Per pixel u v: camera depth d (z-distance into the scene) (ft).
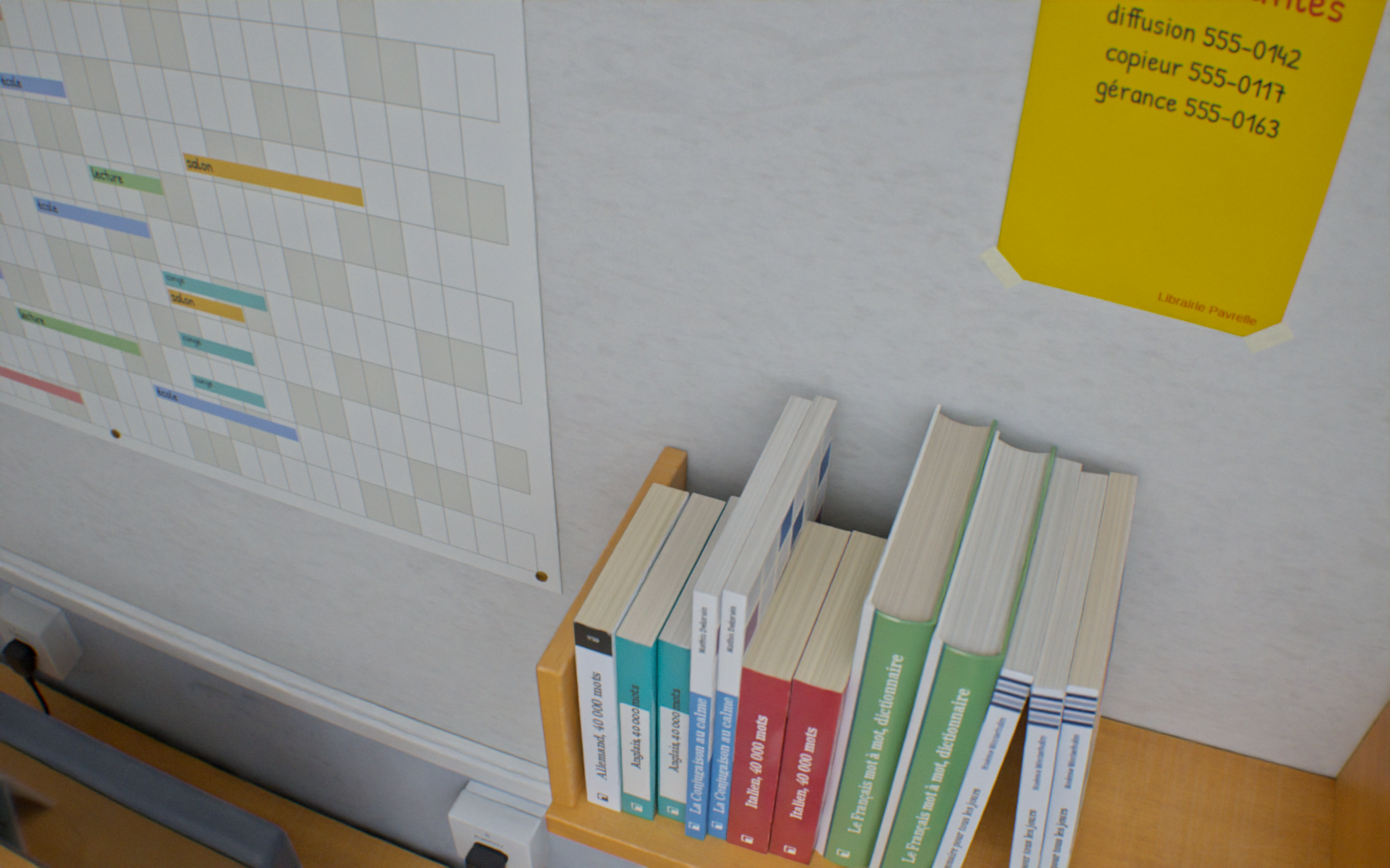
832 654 2.061
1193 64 1.699
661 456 2.584
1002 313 2.116
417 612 3.402
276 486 3.252
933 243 2.079
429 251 2.500
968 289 2.111
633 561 2.207
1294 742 2.502
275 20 2.256
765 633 2.093
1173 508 2.238
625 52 2.057
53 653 4.391
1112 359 2.088
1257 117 1.709
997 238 2.026
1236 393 2.032
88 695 4.854
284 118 2.409
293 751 4.342
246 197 2.594
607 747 2.333
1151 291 1.967
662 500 2.317
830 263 2.184
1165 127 1.780
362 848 4.375
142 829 3.004
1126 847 2.414
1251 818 2.451
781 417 2.231
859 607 2.136
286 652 3.861
